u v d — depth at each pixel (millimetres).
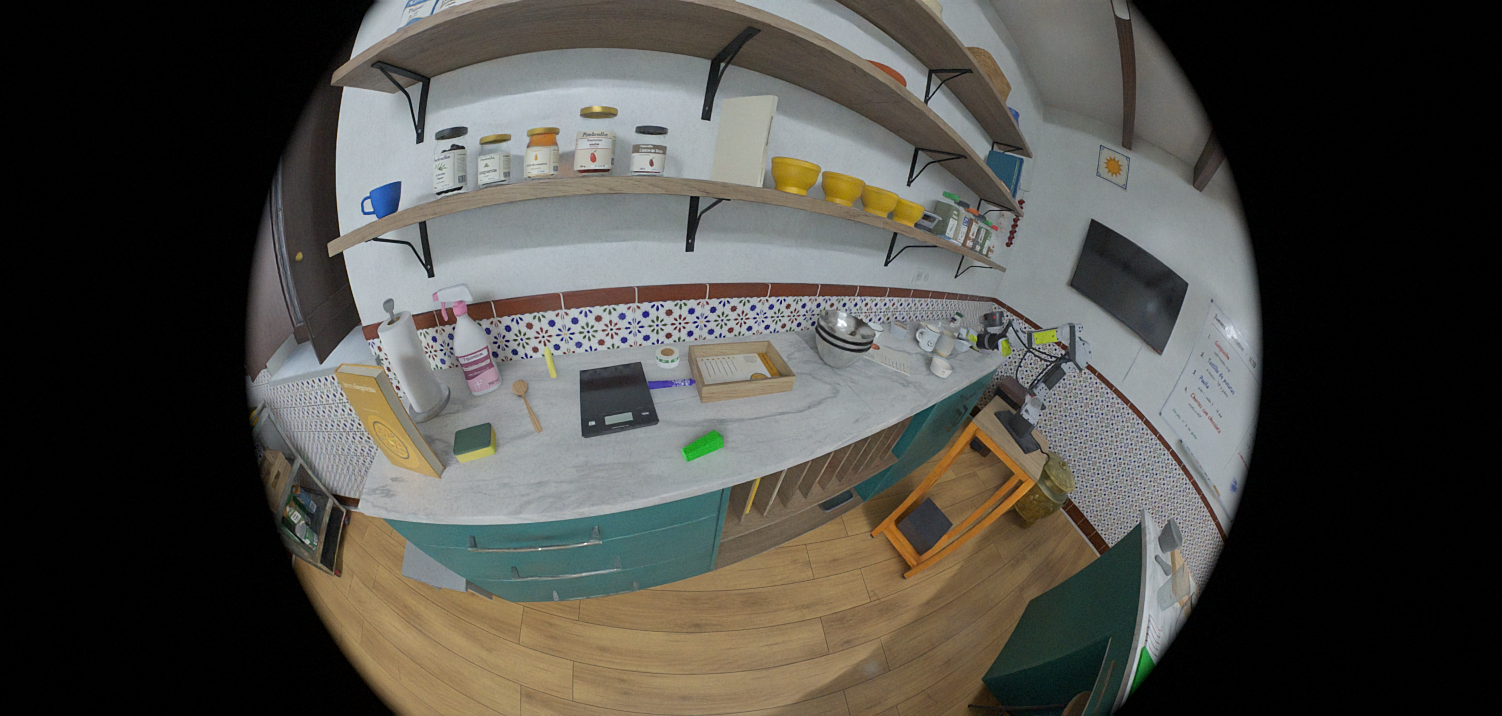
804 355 898
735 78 499
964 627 710
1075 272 1157
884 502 1412
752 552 1015
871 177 812
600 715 336
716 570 1011
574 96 382
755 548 1032
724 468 508
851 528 1263
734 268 803
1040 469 572
